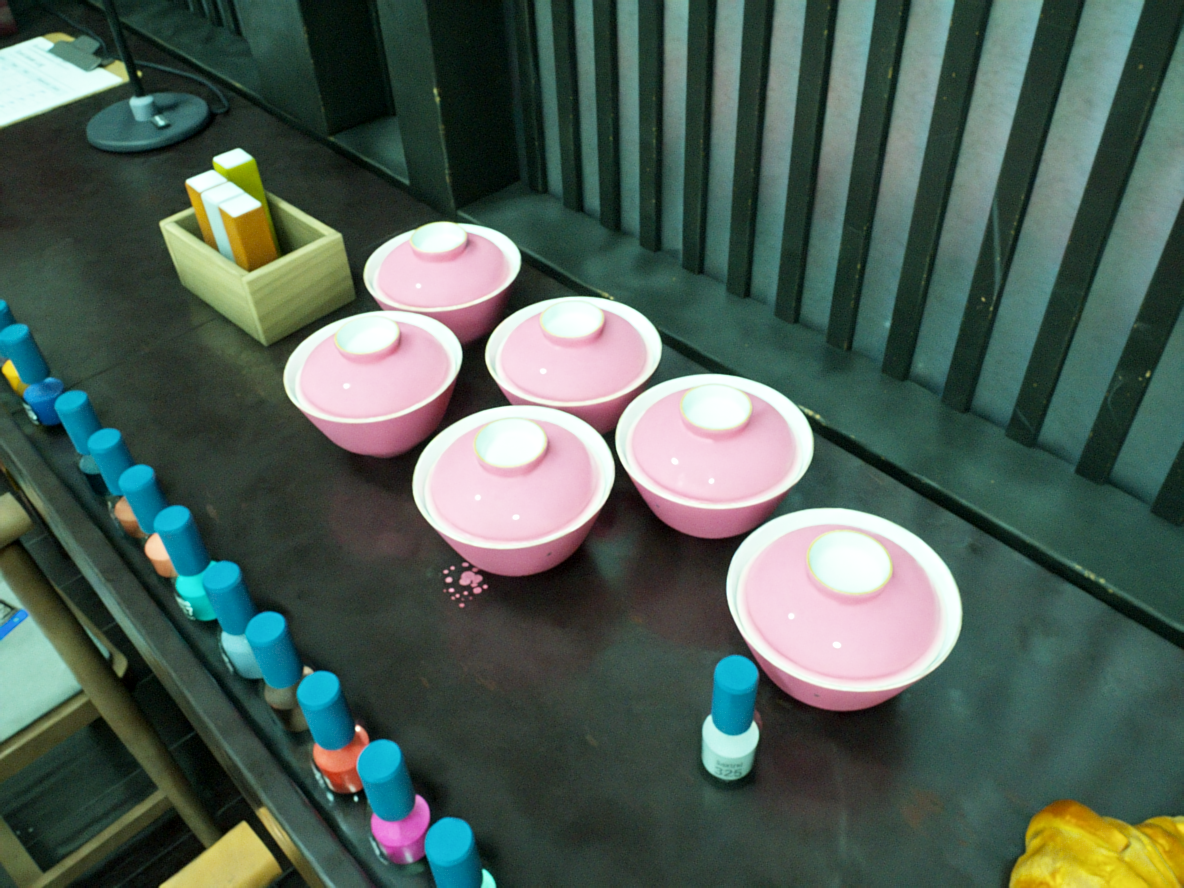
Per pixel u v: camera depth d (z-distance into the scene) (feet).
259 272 2.394
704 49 2.234
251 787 1.524
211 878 2.189
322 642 1.829
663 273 2.648
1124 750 1.610
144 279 2.754
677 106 2.444
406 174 3.109
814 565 1.589
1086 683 1.704
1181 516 1.916
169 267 2.795
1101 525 1.944
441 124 2.756
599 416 2.029
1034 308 1.985
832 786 1.585
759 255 2.477
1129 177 1.694
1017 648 1.762
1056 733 1.637
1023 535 1.934
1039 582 1.868
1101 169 1.704
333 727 1.475
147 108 3.400
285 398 2.350
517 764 1.634
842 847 1.512
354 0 3.142
